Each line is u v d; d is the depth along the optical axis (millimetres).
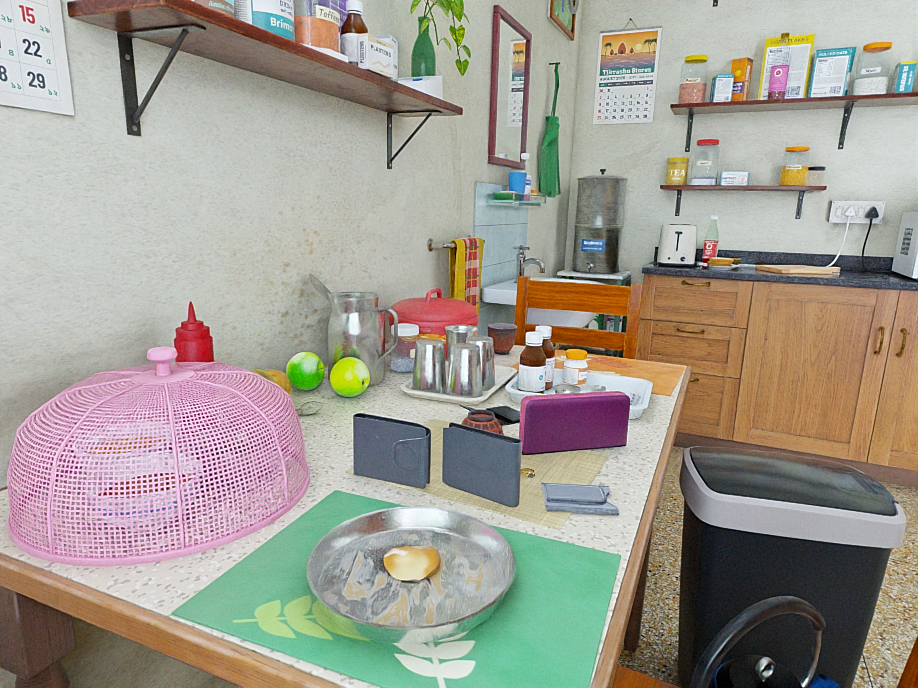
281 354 1254
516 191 2285
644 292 2805
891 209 2724
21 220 771
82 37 815
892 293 2422
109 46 850
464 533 668
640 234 3175
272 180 1171
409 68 1594
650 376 1341
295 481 741
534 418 882
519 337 1962
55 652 754
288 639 509
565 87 2968
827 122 2756
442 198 1862
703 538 1259
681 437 2918
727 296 2673
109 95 857
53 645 751
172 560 620
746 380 2702
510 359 1468
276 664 485
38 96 768
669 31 2938
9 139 749
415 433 769
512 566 581
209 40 882
